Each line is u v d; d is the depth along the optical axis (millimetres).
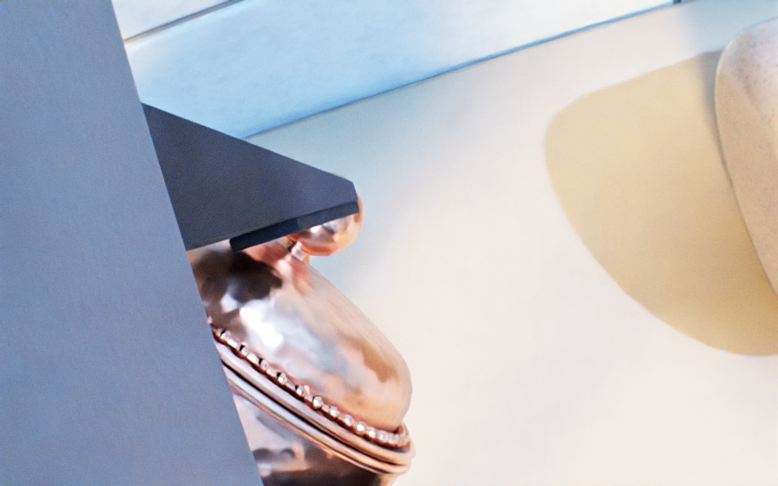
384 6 299
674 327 263
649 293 270
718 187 278
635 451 251
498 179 300
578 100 304
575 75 309
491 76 317
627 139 293
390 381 163
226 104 326
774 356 252
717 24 303
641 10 317
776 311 257
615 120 297
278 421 144
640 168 288
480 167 303
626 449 252
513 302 280
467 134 310
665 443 250
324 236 173
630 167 289
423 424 272
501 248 289
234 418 50
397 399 165
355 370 155
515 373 271
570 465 255
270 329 147
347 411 156
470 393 272
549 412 263
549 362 269
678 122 291
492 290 284
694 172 282
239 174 115
